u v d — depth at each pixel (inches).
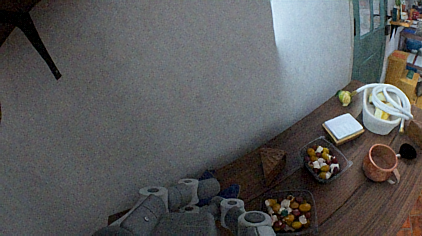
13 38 6.63
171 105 17.23
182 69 15.74
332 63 23.31
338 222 9.08
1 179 10.48
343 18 19.33
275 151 16.10
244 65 17.87
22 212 12.83
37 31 7.96
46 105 11.47
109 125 15.61
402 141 10.22
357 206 9.12
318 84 24.33
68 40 10.03
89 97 13.39
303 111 26.12
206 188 5.33
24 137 11.22
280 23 16.59
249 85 19.44
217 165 24.68
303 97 24.31
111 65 12.95
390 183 7.88
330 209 10.43
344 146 14.74
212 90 18.07
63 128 13.42
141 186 21.62
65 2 8.17
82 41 10.72
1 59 6.54
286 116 24.89
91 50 11.49
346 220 8.79
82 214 20.63
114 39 11.94
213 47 15.68
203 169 24.05
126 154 18.11
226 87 18.49
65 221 20.11
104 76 13.14
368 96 16.84
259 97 20.91
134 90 14.97
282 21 16.53
